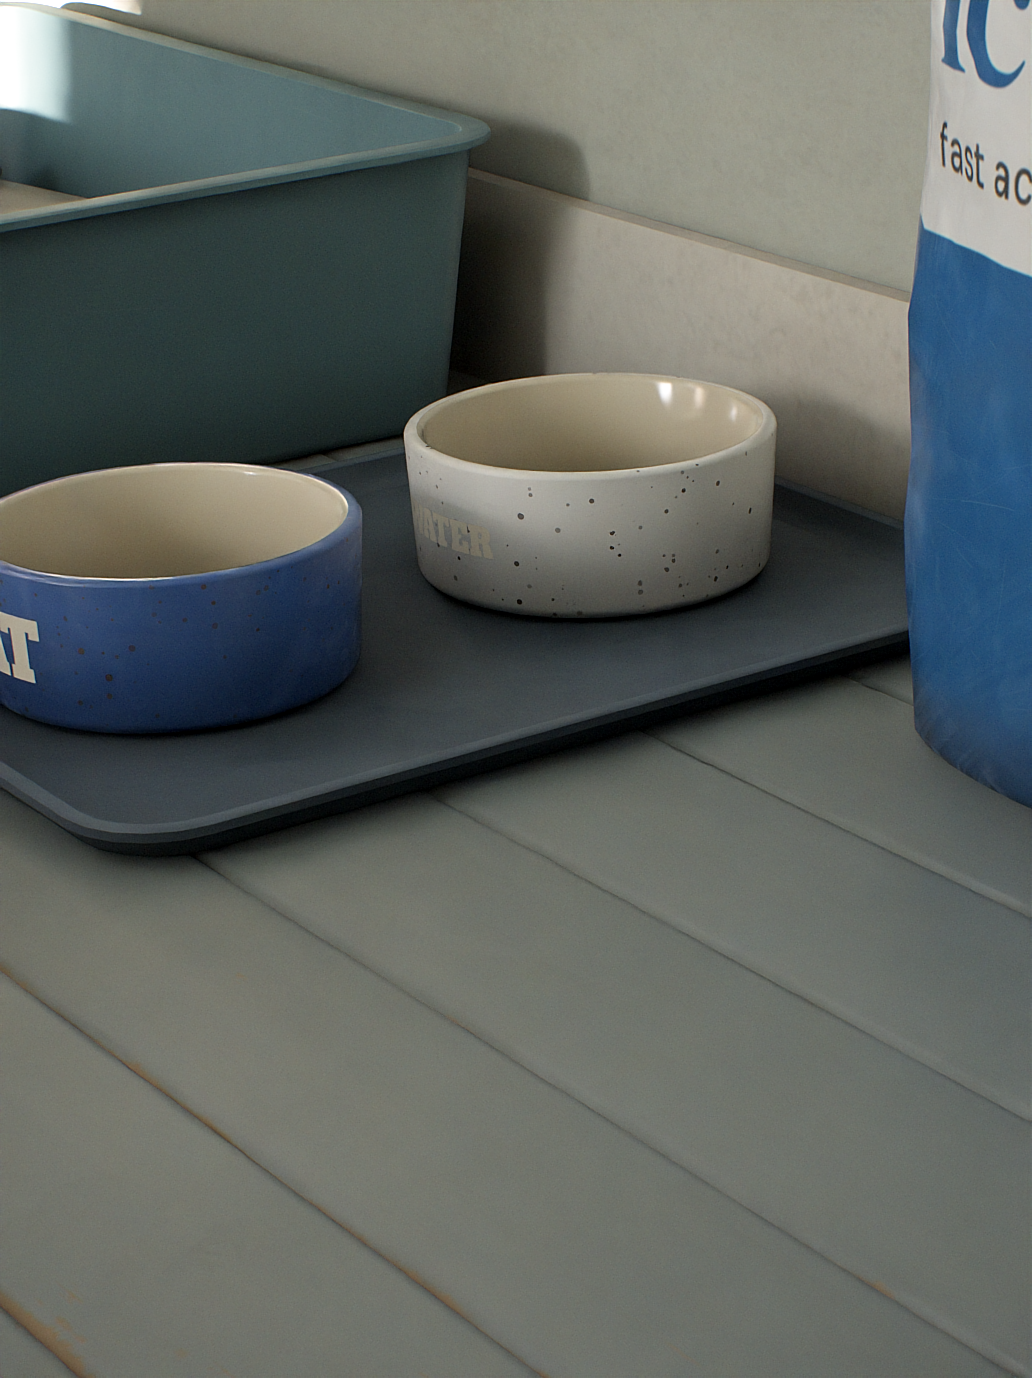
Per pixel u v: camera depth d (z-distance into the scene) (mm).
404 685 1200
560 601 1247
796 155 1361
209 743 1156
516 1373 793
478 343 1559
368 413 1471
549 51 1484
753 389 1397
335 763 1136
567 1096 919
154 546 1264
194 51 1651
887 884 1038
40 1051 955
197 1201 873
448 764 1109
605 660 1216
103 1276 841
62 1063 948
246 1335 813
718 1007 965
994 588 1070
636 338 1457
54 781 1130
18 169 1809
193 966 1002
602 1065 935
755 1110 908
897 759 1129
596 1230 853
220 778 1127
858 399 1343
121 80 1712
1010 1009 957
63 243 1360
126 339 1392
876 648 1203
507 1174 881
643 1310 817
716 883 1043
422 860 1067
